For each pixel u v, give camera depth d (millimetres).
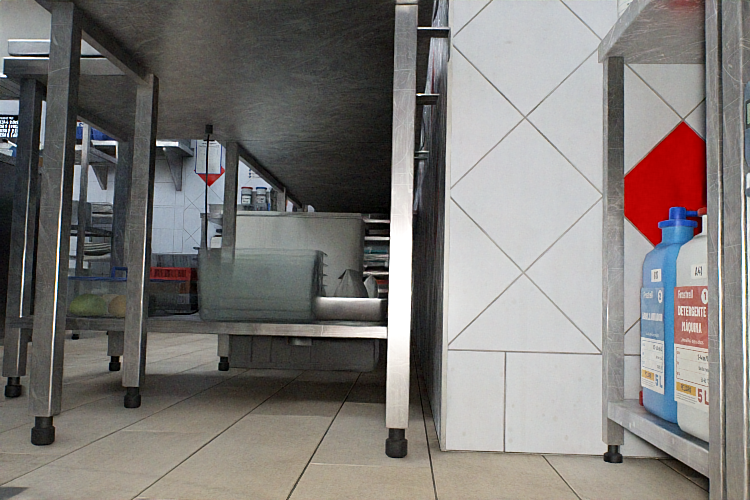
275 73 1600
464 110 1261
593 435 1211
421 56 1463
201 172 5900
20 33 6071
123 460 1091
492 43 1268
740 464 676
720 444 746
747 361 675
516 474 1065
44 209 1204
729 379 702
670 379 947
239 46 1430
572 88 1256
